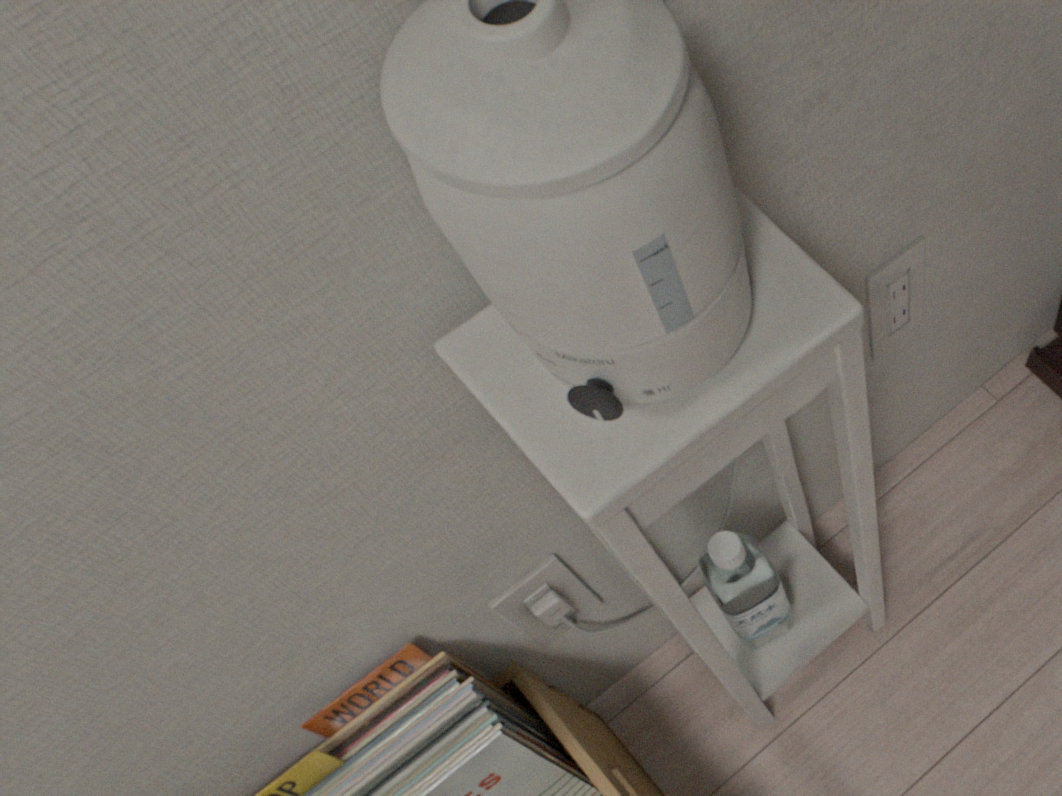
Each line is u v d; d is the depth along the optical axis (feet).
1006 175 2.718
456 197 1.127
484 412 1.927
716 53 1.673
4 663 1.566
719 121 1.796
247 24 1.146
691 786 3.300
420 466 1.912
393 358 1.667
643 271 1.241
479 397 1.598
